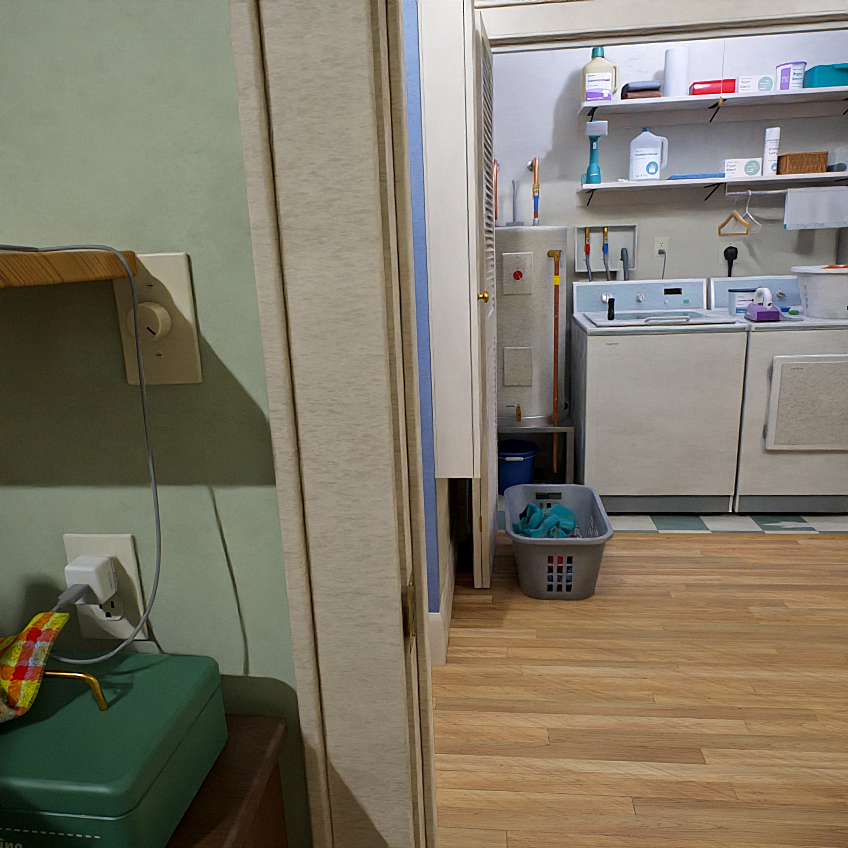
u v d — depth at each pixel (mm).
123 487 639
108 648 688
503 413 3342
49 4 536
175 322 587
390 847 695
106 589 637
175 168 559
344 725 663
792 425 2993
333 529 610
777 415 2989
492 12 2506
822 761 1700
